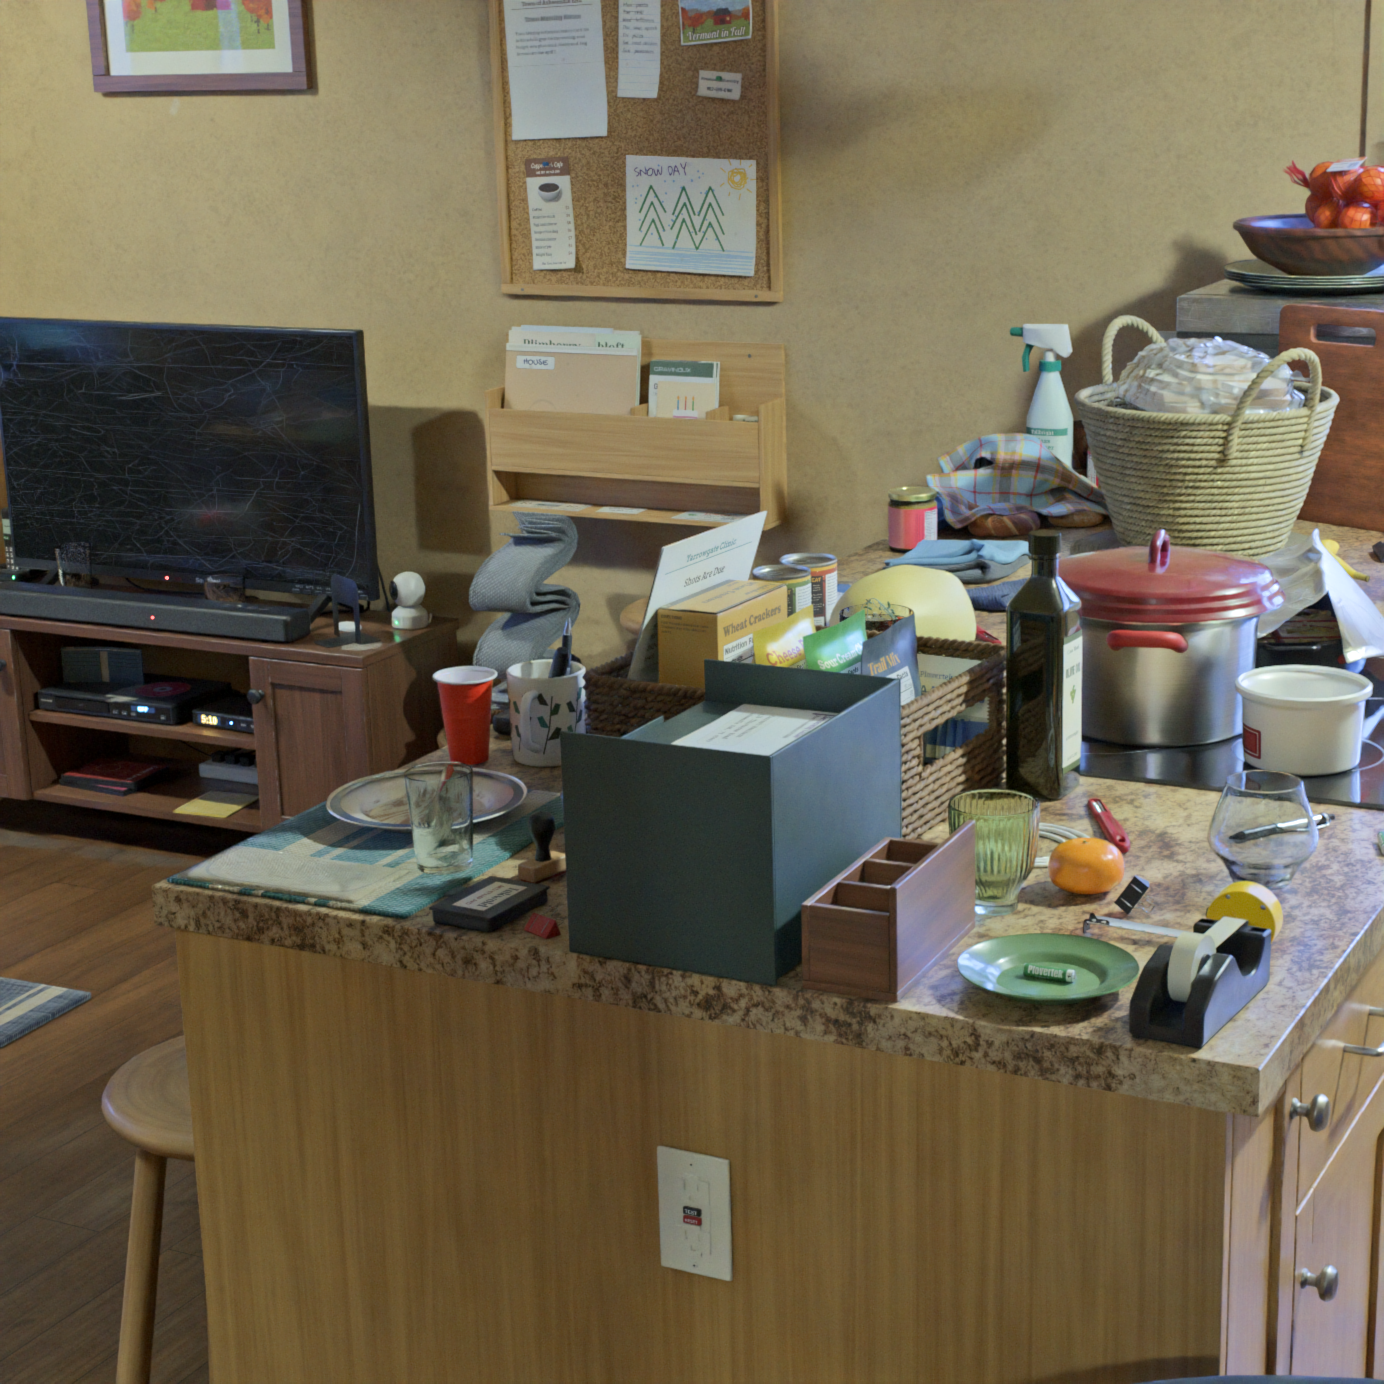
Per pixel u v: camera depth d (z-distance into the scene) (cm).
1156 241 447.1
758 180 478.8
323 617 534.6
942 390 472.8
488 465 511.8
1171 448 354.9
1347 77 425.1
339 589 513.0
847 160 470.4
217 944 240.4
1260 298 398.4
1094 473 419.8
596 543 516.2
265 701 515.1
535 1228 230.8
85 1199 384.9
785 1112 215.0
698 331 493.6
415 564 538.5
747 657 259.3
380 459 536.1
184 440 535.1
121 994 466.0
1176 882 234.9
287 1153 242.8
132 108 543.8
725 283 487.3
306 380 516.6
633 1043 220.6
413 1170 235.9
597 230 497.5
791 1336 220.4
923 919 212.4
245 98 529.6
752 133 477.0
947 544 372.9
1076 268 455.0
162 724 537.6
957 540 373.4
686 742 225.4
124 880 528.2
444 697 276.5
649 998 218.5
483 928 227.1
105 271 558.1
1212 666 273.0
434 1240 236.8
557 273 504.0
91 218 556.3
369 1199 239.4
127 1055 438.3
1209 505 358.0
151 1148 260.9
